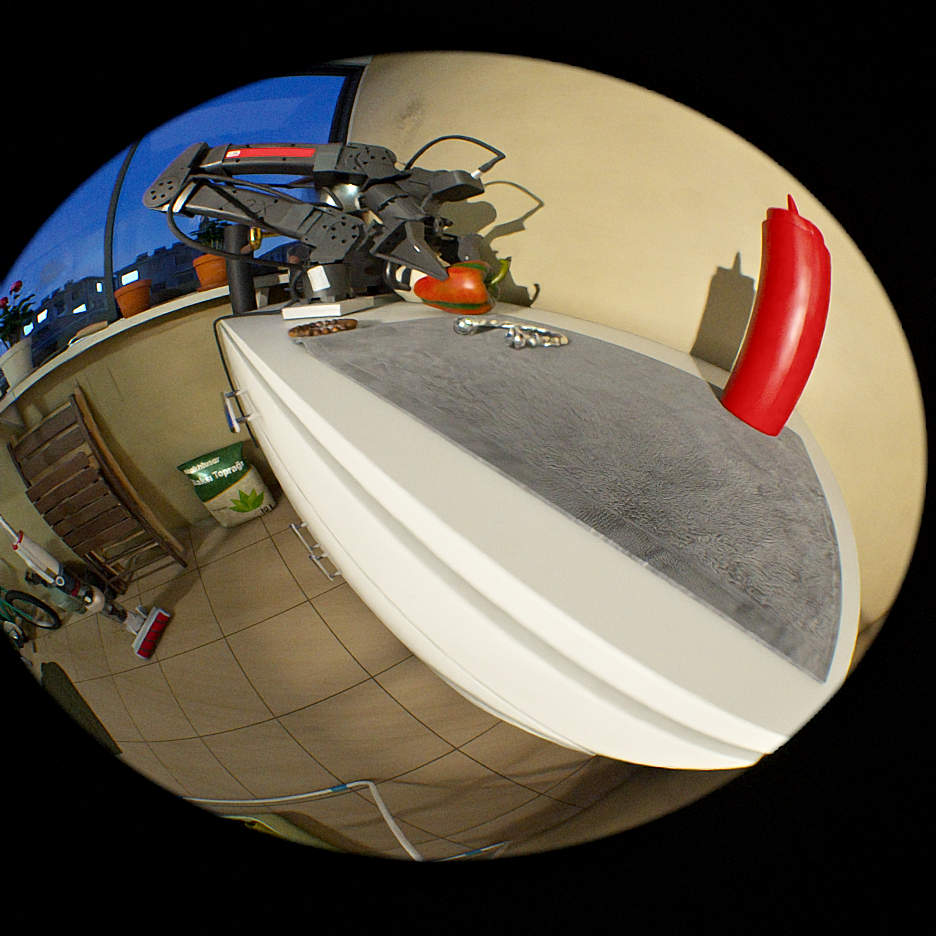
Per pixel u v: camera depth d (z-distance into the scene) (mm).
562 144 170
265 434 357
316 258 250
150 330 499
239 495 903
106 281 299
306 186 205
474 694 220
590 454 85
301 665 572
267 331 256
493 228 383
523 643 57
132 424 600
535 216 317
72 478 386
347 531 150
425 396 114
